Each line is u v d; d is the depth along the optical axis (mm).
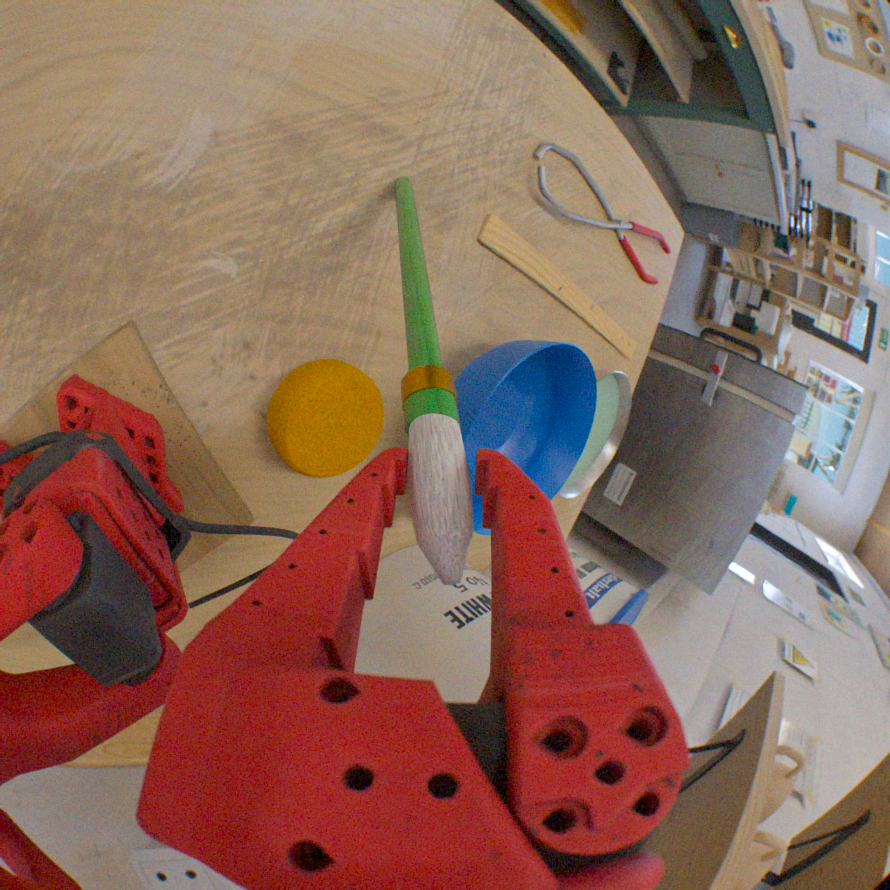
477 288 278
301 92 147
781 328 2375
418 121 192
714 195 1729
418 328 127
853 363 3008
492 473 93
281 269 192
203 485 197
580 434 336
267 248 182
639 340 470
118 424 123
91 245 123
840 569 2453
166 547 111
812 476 3494
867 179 847
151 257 147
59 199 100
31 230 97
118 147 108
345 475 278
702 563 751
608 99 1326
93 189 111
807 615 946
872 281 2584
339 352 236
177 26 84
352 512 80
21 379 121
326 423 218
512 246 273
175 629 235
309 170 174
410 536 350
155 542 101
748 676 587
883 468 2627
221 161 145
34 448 87
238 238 170
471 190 237
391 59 160
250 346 200
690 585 976
